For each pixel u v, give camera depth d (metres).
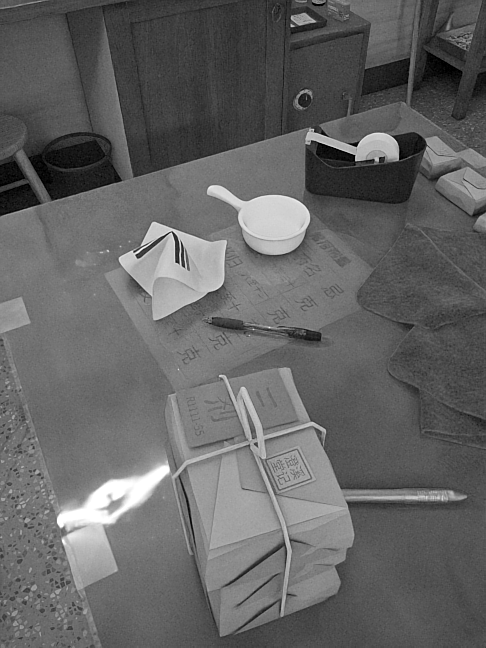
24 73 2.192
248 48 1.940
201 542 0.343
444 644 0.432
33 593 1.387
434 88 3.058
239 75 1.992
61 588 1.394
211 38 1.857
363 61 2.379
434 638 0.435
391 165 0.741
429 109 2.911
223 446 0.372
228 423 0.382
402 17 2.806
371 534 0.488
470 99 2.972
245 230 0.702
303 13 2.332
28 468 1.610
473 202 0.764
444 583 0.461
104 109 2.107
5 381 1.813
